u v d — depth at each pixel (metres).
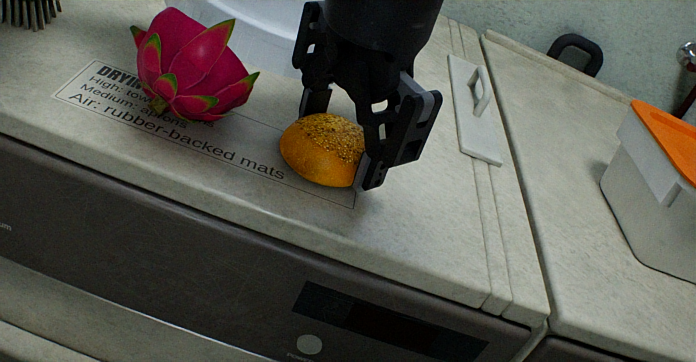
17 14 0.460
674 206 0.513
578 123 0.804
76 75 0.443
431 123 0.397
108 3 0.561
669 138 0.583
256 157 0.449
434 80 0.716
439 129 0.611
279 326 0.460
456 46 0.861
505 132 0.704
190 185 0.399
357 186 0.447
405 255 0.423
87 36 0.496
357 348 0.466
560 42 1.000
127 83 0.462
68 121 0.397
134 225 0.418
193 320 0.466
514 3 1.009
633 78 1.059
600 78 1.067
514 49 0.962
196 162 0.417
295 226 0.409
